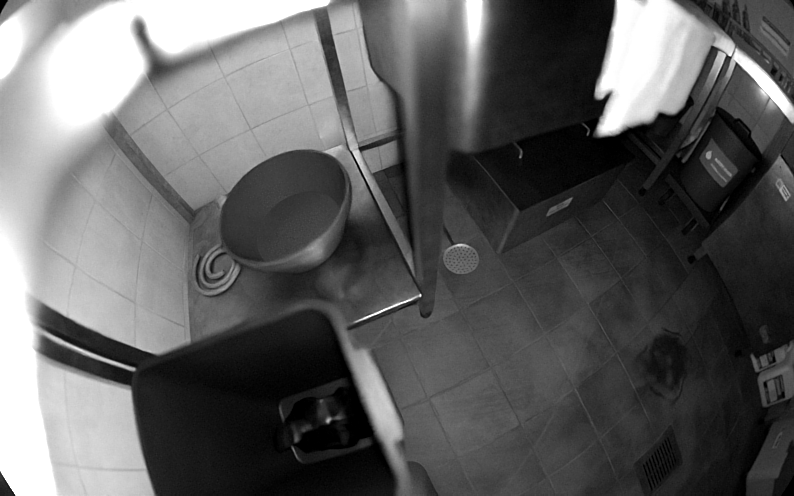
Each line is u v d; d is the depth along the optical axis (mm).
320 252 625
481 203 873
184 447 311
